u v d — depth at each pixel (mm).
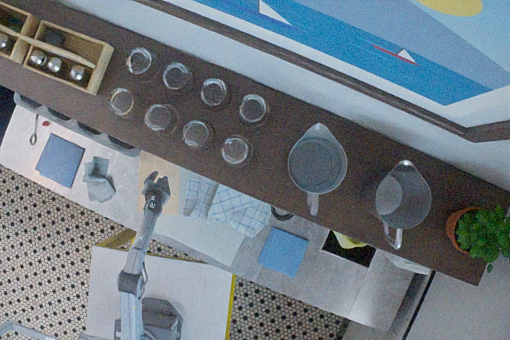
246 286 2623
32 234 2644
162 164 1761
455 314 1425
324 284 1738
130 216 1756
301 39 656
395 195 1230
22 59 1256
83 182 1765
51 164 1763
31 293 2622
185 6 735
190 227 1753
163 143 1244
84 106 1251
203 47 1098
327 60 707
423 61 529
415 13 415
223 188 1719
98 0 1034
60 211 2652
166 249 2638
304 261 1744
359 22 499
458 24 395
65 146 1767
